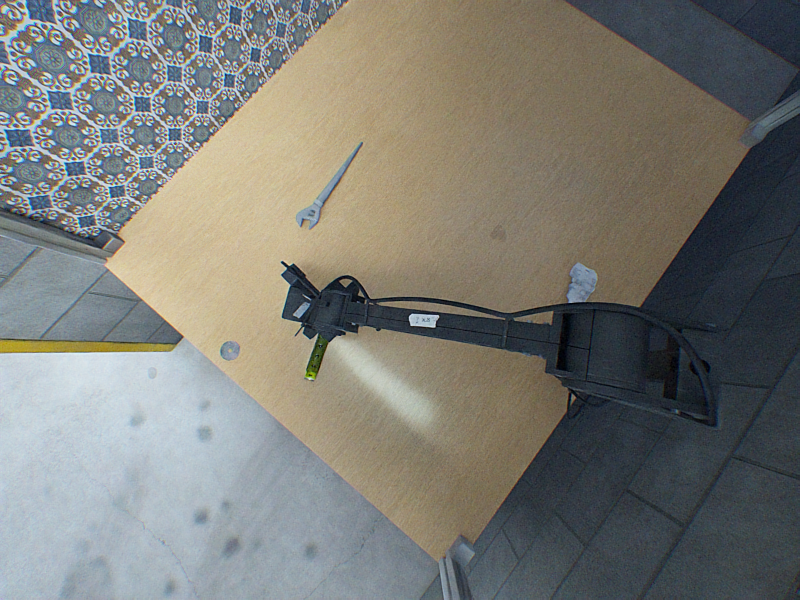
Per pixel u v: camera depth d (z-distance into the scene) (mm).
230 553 1425
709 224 1500
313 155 880
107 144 697
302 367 792
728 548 623
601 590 773
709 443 796
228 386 1537
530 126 895
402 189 865
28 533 1436
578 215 854
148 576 1410
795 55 1779
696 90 913
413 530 736
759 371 814
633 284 826
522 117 899
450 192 864
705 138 890
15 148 583
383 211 856
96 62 597
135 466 1480
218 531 1439
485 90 912
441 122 896
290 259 835
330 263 833
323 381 787
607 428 1142
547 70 923
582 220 852
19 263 798
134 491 1464
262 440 1499
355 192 864
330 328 512
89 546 1428
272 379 788
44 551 1425
